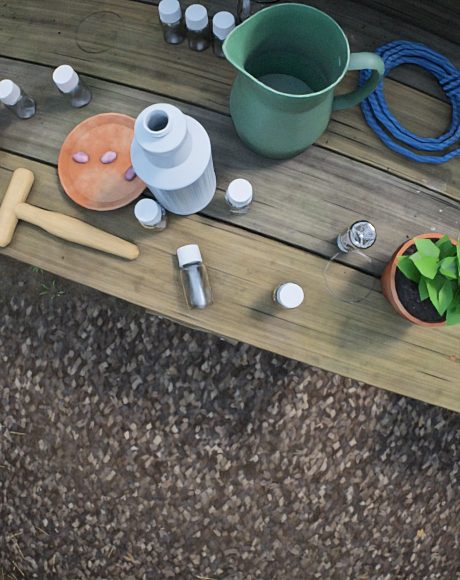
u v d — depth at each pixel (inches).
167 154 16.49
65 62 25.53
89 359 58.42
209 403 58.37
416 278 20.48
